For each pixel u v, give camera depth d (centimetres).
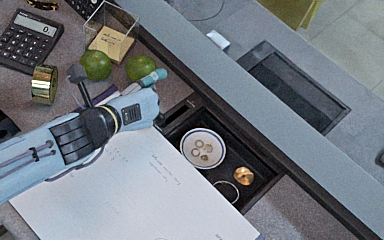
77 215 94.1
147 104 86.5
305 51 128.8
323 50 270.0
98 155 79.9
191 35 107.8
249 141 110.7
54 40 114.8
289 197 104.5
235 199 108.2
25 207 93.4
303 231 100.8
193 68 114.9
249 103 106.4
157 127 108.6
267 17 133.5
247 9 133.9
